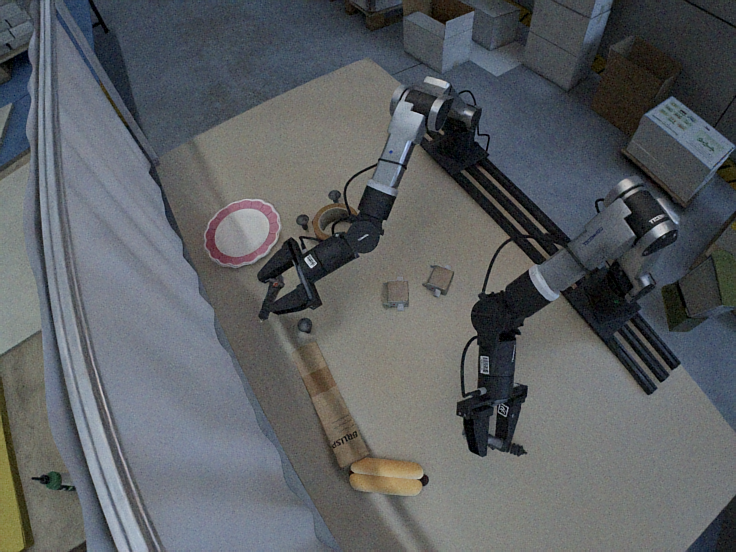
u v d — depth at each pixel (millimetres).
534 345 837
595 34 2039
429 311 892
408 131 698
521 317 602
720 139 1667
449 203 1024
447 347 851
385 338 870
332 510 713
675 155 1722
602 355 813
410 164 1094
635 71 1843
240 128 1219
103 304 412
